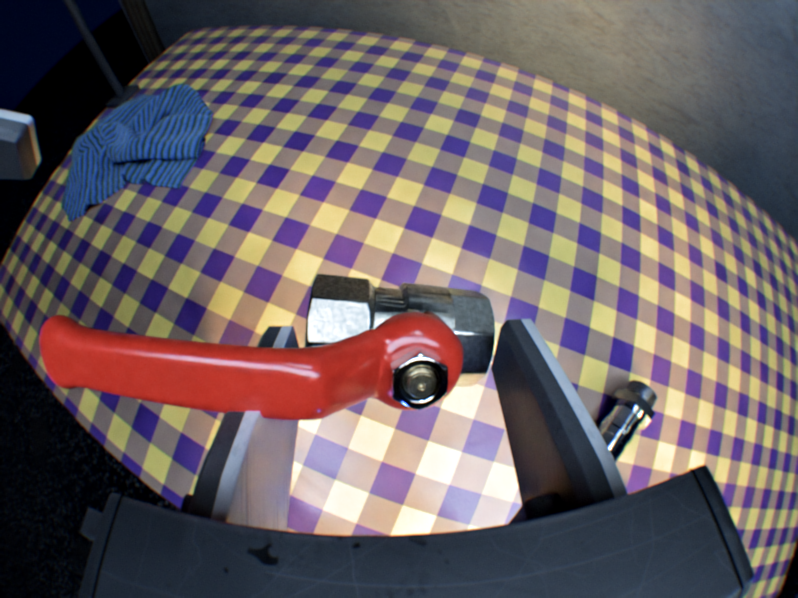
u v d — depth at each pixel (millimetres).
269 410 63
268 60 463
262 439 63
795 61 205
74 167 346
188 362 59
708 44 318
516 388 81
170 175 365
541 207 366
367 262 334
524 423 74
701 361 307
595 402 292
